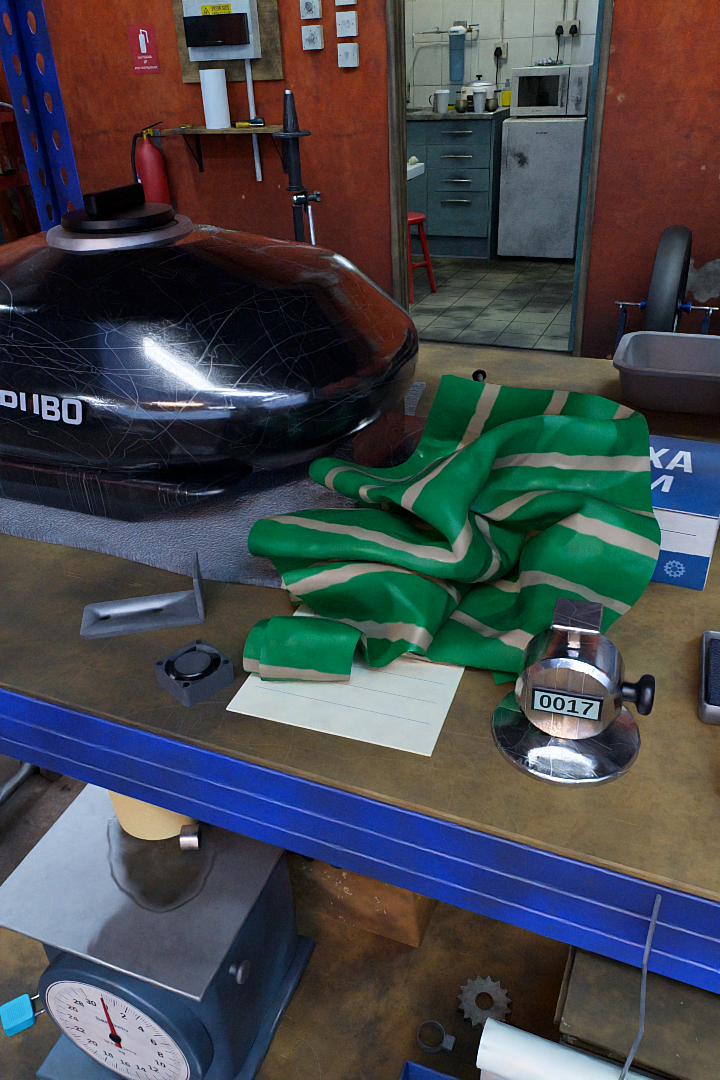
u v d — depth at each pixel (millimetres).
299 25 3514
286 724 401
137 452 528
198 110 3873
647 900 325
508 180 5229
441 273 5300
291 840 400
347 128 3647
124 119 4042
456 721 398
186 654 432
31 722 441
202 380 510
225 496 601
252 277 552
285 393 515
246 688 423
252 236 623
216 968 743
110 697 424
